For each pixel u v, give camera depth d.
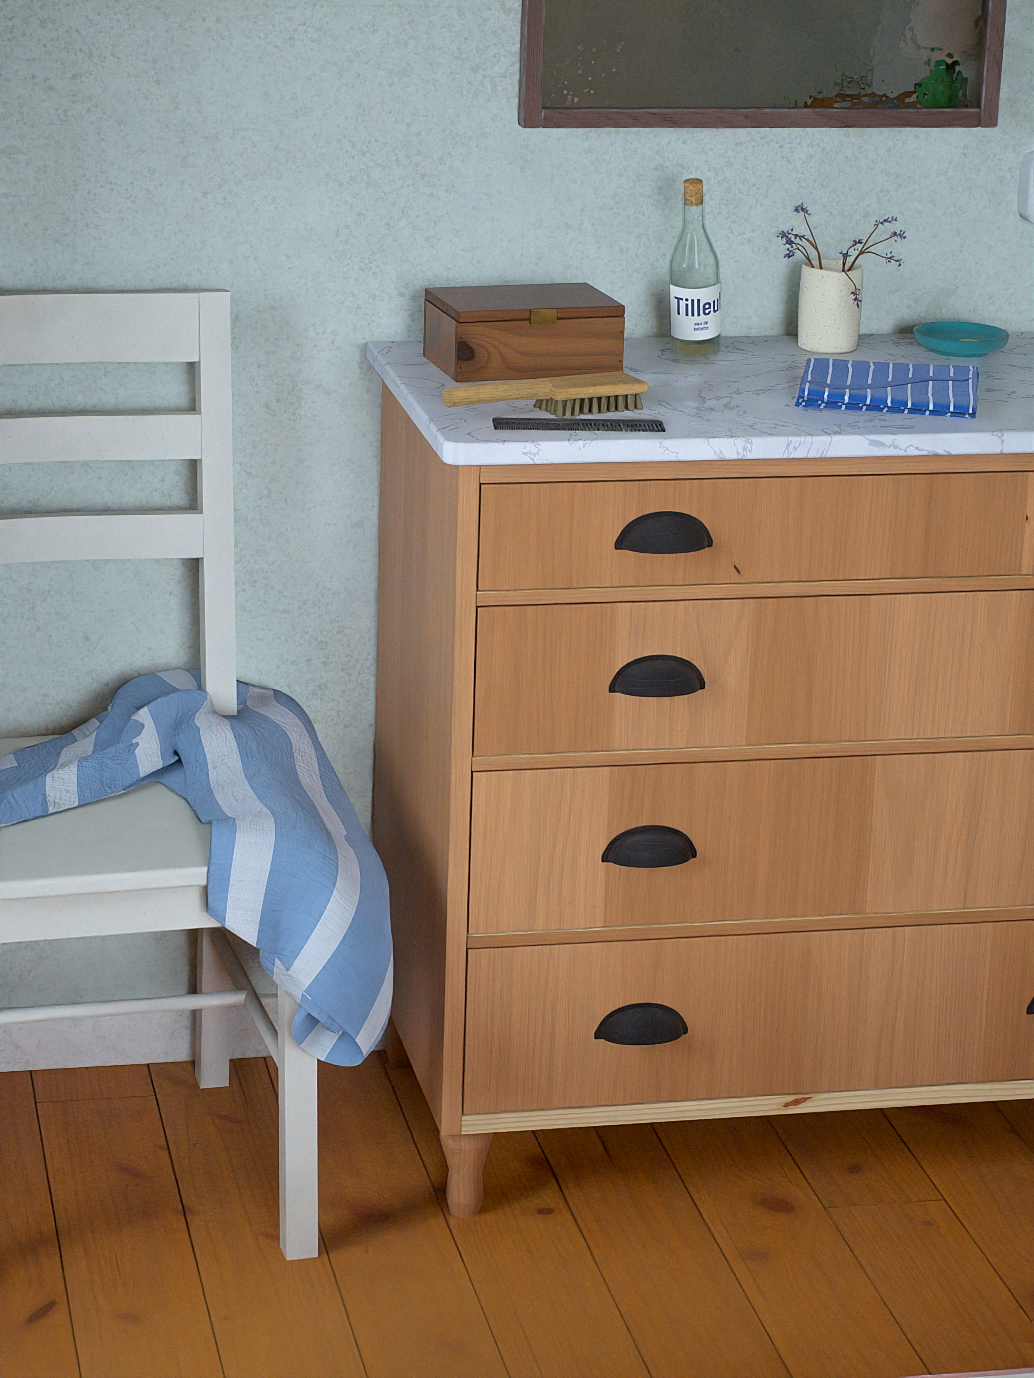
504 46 3.716
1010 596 3.525
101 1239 3.573
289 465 3.817
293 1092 3.486
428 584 3.545
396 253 3.765
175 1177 3.728
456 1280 3.511
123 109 3.652
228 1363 3.333
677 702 3.486
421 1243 3.587
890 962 3.633
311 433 3.810
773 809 3.547
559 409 3.448
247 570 3.846
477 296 3.639
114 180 3.675
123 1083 3.946
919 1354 3.392
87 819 3.493
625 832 3.518
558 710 3.461
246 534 3.832
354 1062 3.427
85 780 3.551
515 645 3.429
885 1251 3.602
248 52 3.660
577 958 3.555
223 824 3.384
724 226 3.833
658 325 3.854
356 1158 3.776
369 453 3.832
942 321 3.854
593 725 3.474
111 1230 3.594
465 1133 3.592
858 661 3.513
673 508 3.417
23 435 3.653
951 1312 3.477
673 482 3.408
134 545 3.706
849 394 3.508
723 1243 3.607
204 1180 3.713
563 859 3.515
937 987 3.655
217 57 3.655
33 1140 3.795
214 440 3.692
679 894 3.556
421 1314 3.439
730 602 3.462
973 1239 3.636
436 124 3.728
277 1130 3.838
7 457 3.654
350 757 3.944
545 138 3.758
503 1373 3.331
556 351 3.609
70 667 3.839
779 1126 3.889
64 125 3.645
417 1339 3.390
